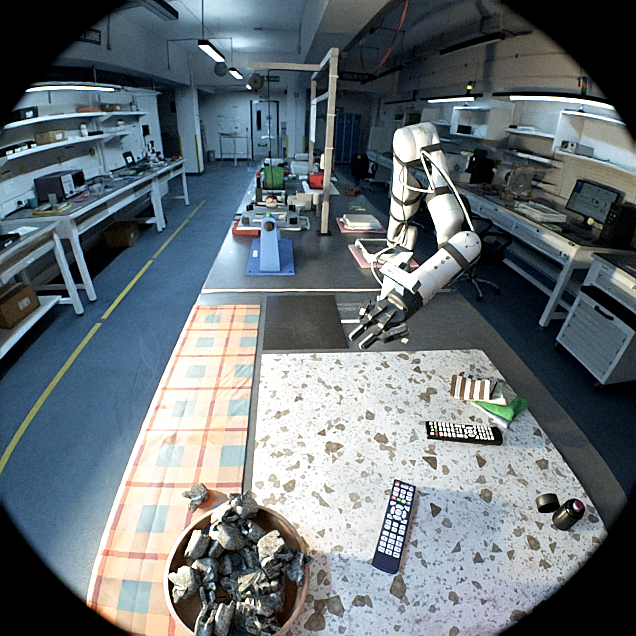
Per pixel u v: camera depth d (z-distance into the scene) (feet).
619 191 8.361
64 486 4.597
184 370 3.138
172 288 10.338
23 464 4.779
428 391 3.036
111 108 12.673
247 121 36.732
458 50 10.878
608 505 1.988
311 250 6.059
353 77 25.979
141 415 5.983
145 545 1.781
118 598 1.490
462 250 2.275
